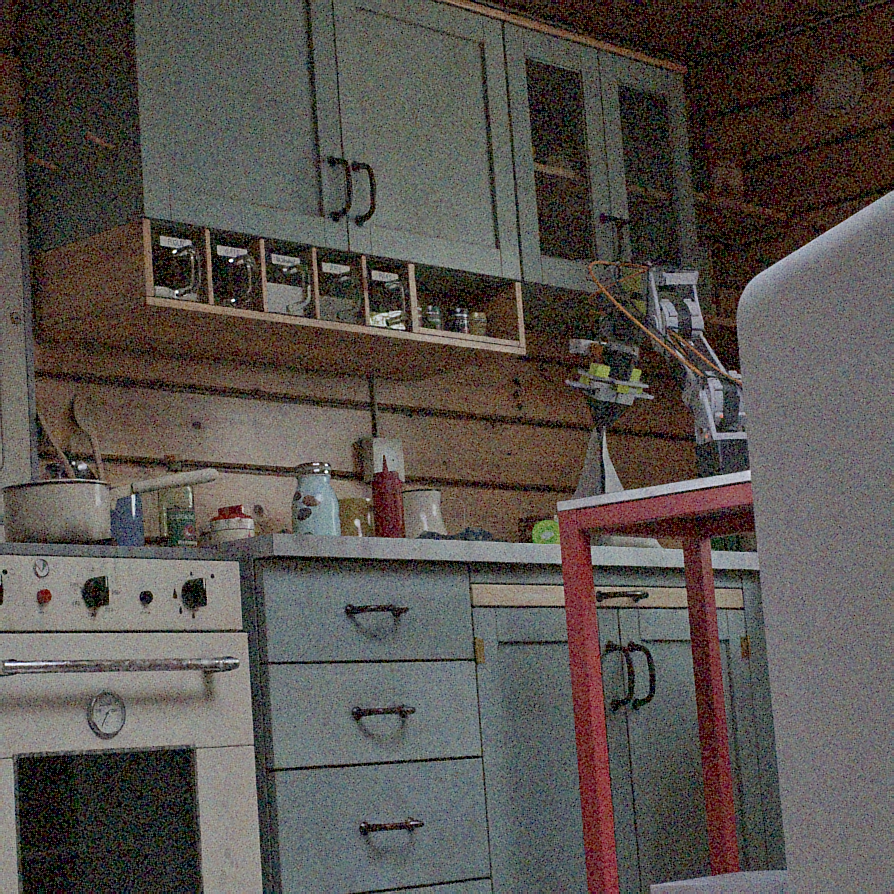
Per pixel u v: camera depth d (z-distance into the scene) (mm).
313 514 3714
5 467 3620
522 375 4638
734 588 4113
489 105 4218
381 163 3983
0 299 3663
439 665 3488
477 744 3524
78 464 3739
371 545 3377
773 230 5032
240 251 3704
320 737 3278
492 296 4239
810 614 1545
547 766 3651
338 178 3884
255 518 4028
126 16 3606
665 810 3860
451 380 4474
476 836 3490
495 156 4208
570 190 4516
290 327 3782
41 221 3730
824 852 1536
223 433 4001
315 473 3735
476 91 4209
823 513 1508
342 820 3285
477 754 3520
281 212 3769
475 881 3473
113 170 3603
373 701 3370
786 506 1579
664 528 3605
